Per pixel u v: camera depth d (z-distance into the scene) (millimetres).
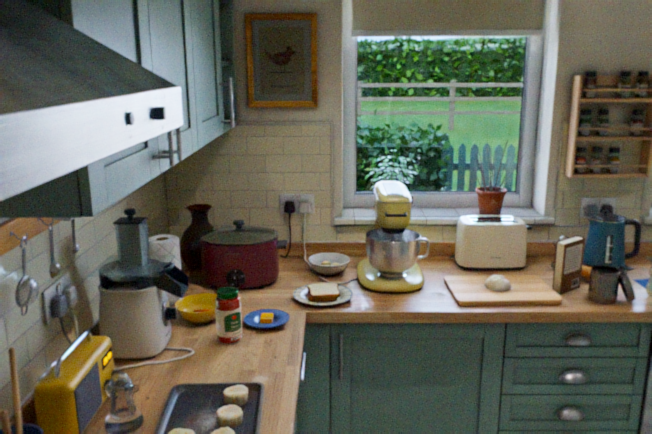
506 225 2374
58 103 528
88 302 1752
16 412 1176
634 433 2177
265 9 2385
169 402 1468
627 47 2405
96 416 1435
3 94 466
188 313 1897
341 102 2471
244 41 2416
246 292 2207
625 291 2137
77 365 1355
